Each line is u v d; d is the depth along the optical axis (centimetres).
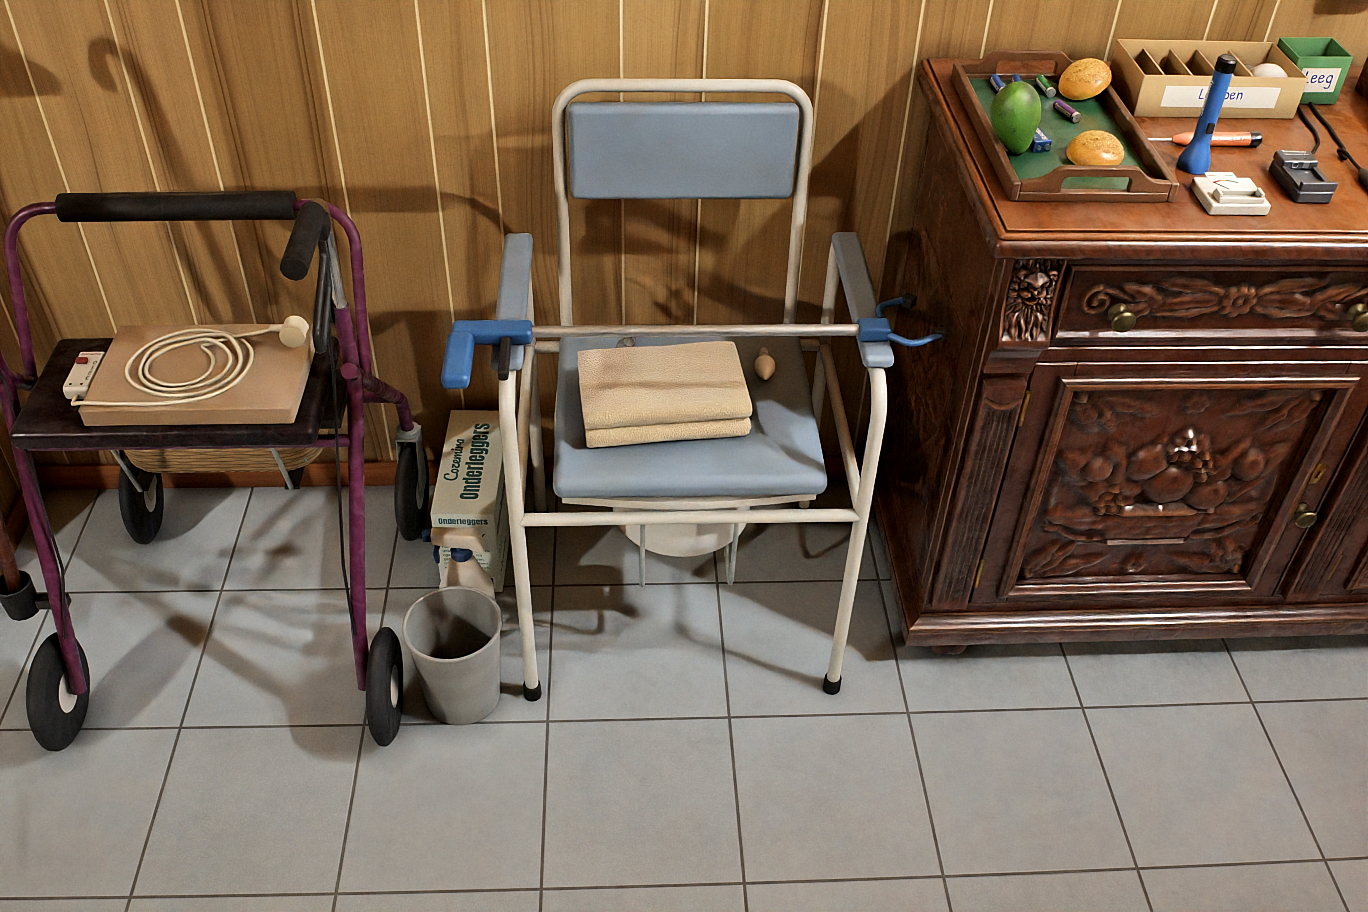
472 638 207.6
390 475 243.8
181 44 184.0
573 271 214.8
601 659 214.5
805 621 222.1
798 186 194.7
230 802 191.4
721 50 189.0
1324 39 181.9
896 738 203.8
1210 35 190.6
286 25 183.0
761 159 189.9
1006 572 199.0
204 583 225.1
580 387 191.4
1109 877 185.6
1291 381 174.3
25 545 230.9
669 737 202.8
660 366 186.5
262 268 211.3
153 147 195.1
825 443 244.6
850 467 189.6
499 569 221.4
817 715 206.8
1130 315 162.4
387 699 191.2
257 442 172.2
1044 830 191.4
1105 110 176.4
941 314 190.2
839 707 208.2
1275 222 155.9
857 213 209.6
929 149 196.8
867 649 217.7
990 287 166.1
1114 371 173.0
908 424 210.9
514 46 187.0
